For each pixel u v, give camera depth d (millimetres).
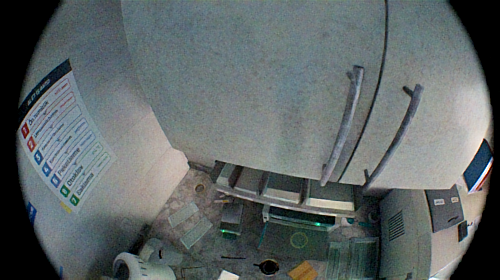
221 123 253
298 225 684
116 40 383
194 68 193
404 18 56
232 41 152
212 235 725
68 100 233
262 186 553
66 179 235
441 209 197
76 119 295
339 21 100
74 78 237
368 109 149
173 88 233
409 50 77
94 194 389
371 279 342
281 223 707
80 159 326
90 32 217
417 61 78
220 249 658
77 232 216
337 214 439
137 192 672
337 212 440
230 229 675
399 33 73
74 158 293
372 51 104
